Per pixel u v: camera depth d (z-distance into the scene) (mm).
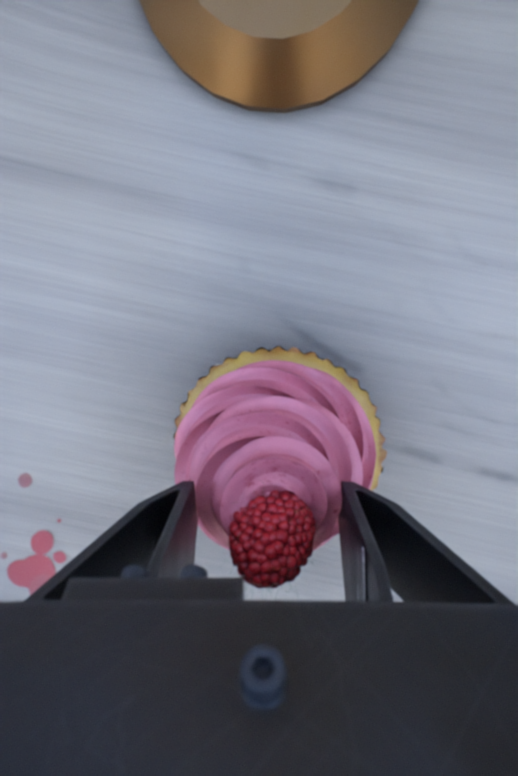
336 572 196
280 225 167
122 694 53
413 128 158
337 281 170
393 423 181
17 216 171
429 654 55
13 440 190
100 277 174
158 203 167
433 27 152
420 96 156
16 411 187
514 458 181
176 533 106
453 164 160
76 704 52
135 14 155
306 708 51
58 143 165
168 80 158
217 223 168
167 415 184
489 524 188
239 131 161
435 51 153
